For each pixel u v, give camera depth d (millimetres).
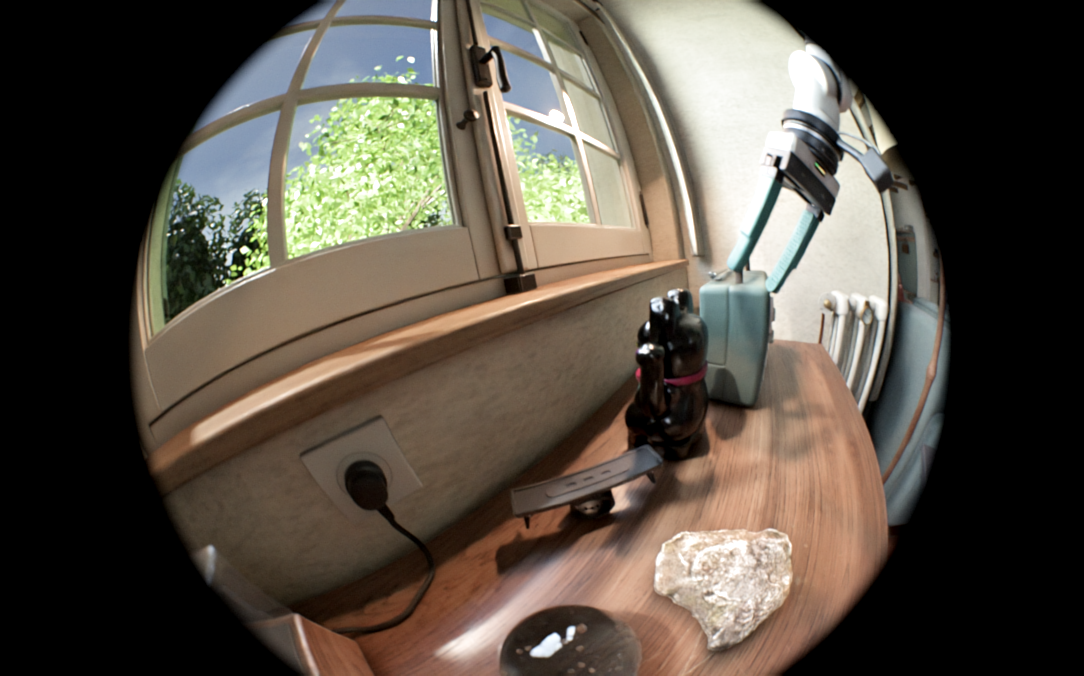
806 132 54
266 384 136
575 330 334
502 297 332
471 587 130
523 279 338
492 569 149
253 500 72
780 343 392
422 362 159
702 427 242
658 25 281
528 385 282
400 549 170
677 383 214
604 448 280
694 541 119
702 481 189
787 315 568
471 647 74
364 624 69
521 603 115
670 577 100
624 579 122
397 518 173
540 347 290
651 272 438
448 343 172
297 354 176
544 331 292
